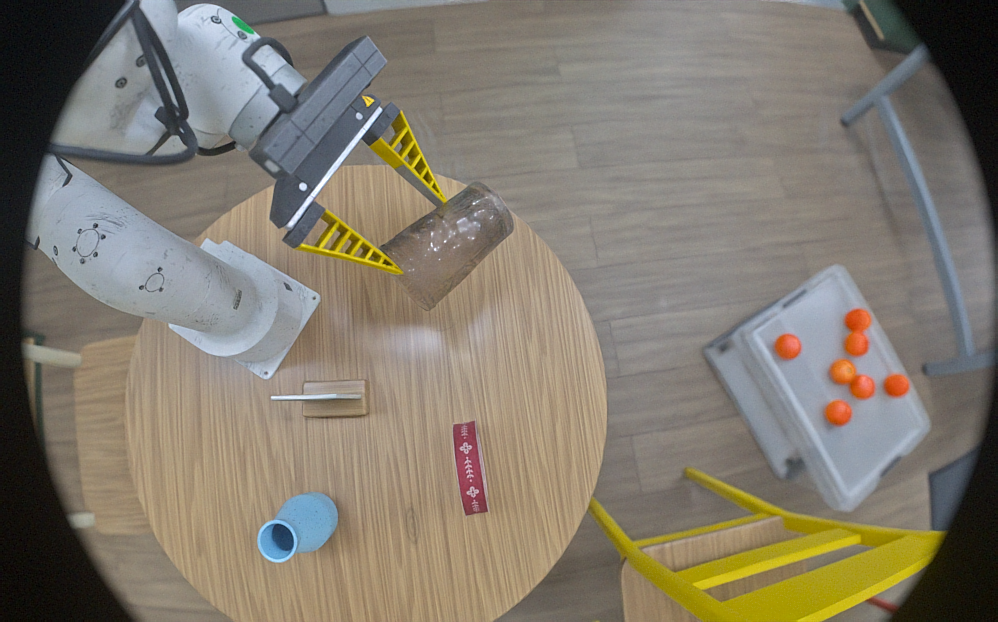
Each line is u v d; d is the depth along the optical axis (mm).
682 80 1577
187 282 349
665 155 1497
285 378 536
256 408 525
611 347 1336
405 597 489
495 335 564
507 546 510
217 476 503
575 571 1188
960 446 1335
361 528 503
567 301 581
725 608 464
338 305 560
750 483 1270
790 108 1589
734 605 470
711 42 1633
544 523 518
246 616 469
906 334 1414
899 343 1404
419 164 426
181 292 346
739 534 806
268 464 512
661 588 623
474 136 1465
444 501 517
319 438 523
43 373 1191
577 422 547
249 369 530
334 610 480
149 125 273
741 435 1301
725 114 1556
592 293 1370
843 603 406
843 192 1522
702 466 1273
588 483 531
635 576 779
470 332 563
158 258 308
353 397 484
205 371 530
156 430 509
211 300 390
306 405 509
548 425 544
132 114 246
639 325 1356
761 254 1439
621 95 1541
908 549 466
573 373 560
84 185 299
